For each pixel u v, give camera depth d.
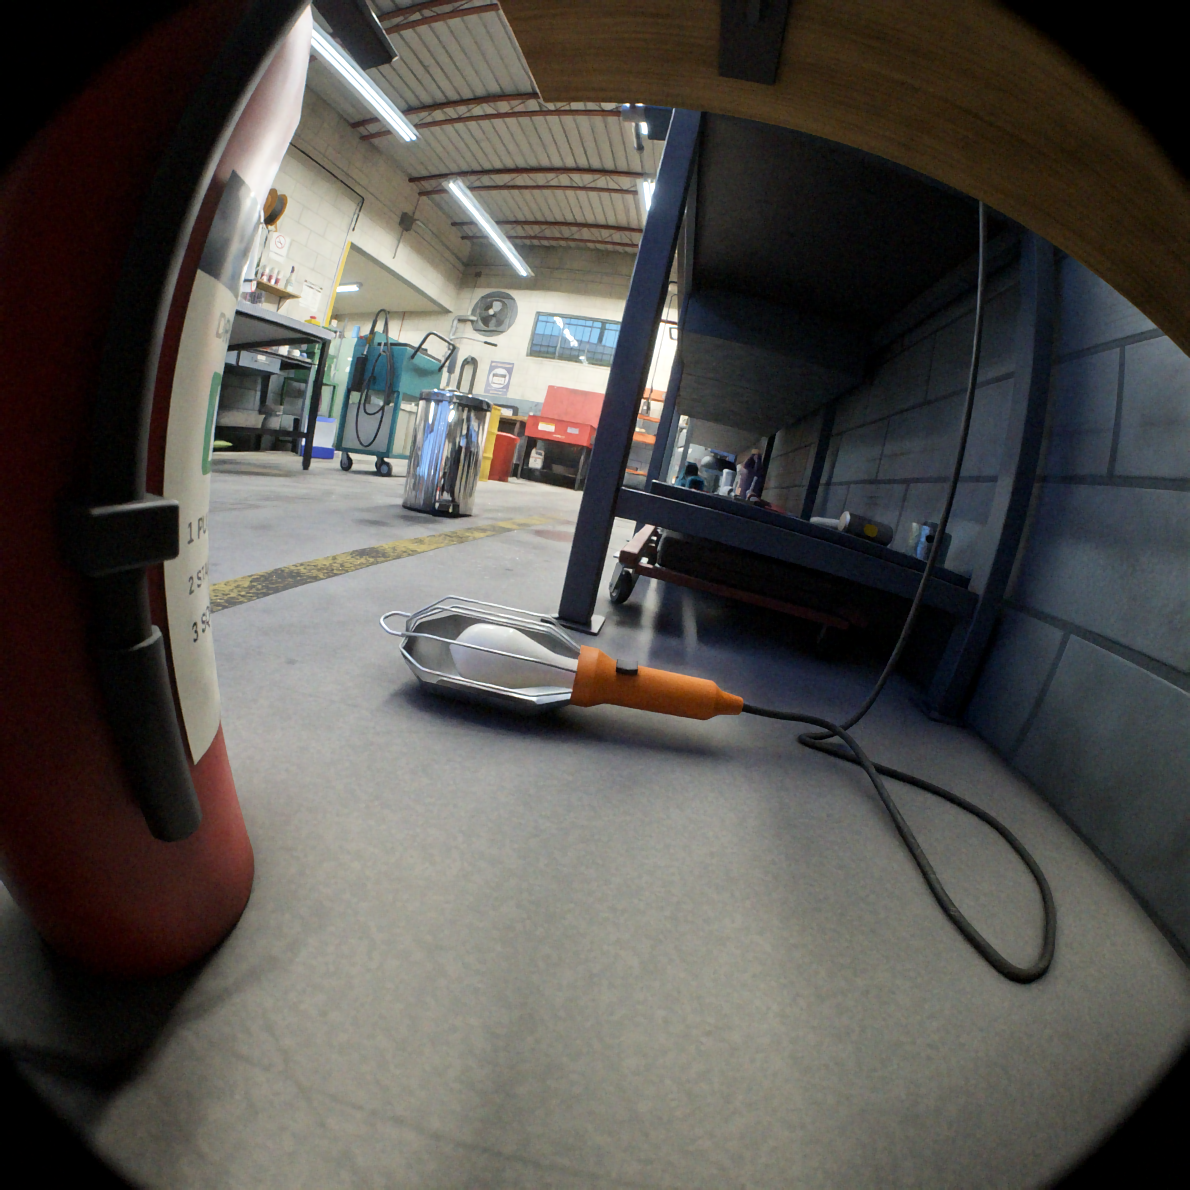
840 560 0.546
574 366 6.153
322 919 0.154
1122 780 0.247
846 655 0.798
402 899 0.181
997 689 0.503
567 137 3.045
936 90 0.064
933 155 0.099
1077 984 0.123
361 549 0.781
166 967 0.093
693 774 0.342
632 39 0.088
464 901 0.190
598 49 0.096
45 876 0.059
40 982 0.052
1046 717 0.391
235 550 0.611
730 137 0.484
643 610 0.787
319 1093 0.082
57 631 0.062
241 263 0.090
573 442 5.760
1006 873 0.241
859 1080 0.110
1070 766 0.329
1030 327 0.392
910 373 0.922
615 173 3.547
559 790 0.293
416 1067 0.106
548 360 6.182
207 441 0.108
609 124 2.771
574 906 0.203
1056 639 0.402
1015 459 0.453
